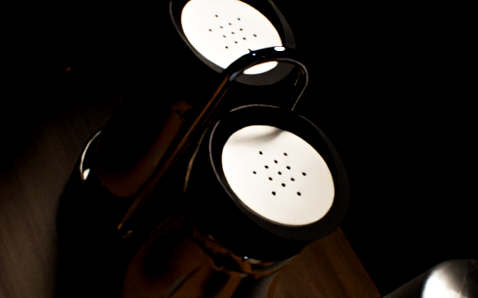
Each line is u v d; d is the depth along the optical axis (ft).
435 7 2.439
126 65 1.359
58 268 1.071
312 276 1.236
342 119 2.898
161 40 1.433
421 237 2.681
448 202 2.677
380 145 2.893
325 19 3.024
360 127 2.937
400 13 2.557
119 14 1.432
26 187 1.130
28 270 1.052
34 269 1.056
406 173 2.811
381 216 2.667
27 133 1.189
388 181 2.789
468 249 2.639
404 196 2.789
